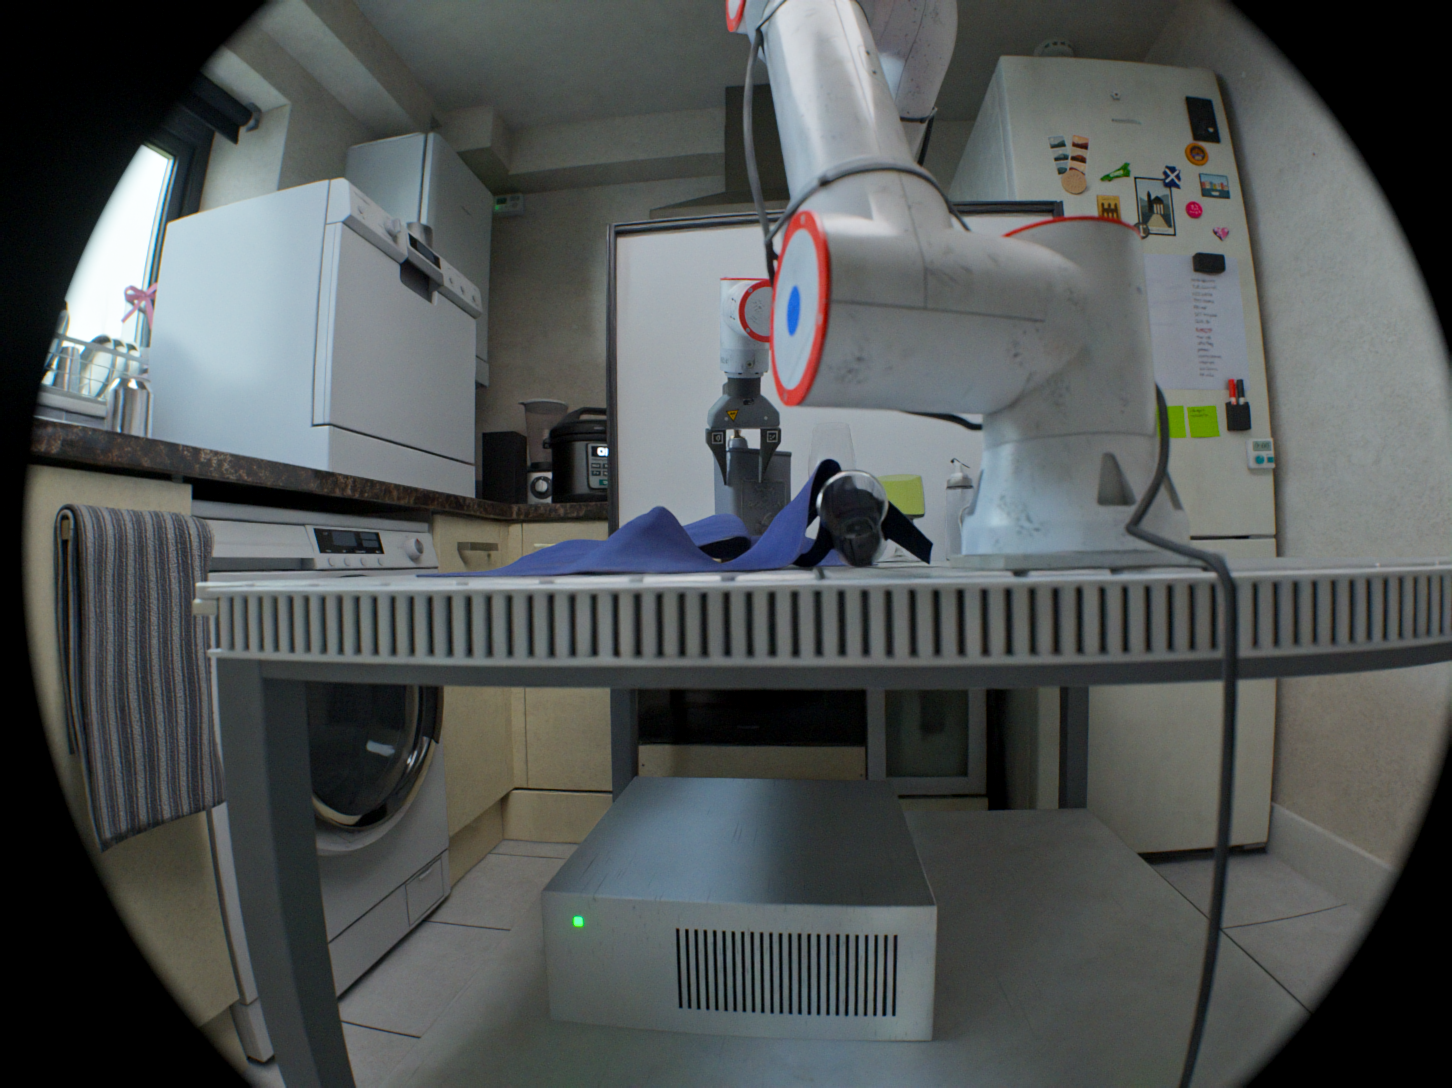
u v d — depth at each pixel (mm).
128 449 633
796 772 1615
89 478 595
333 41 1468
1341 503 1198
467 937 1196
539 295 2317
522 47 1784
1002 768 1671
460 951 1146
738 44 1826
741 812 886
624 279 1397
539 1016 668
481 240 2066
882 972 626
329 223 1113
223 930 735
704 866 726
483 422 2329
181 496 730
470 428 1624
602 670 388
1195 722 1377
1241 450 1375
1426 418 941
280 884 412
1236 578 312
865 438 1339
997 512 400
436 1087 545
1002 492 401
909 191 365
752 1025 639
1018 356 370
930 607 329
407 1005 972
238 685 415
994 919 852
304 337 1110
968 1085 552
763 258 1366
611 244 1381
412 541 1242
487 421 2328
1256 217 1390
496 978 734
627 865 729
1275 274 1350
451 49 1757
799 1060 603
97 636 562
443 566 1372
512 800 1668
